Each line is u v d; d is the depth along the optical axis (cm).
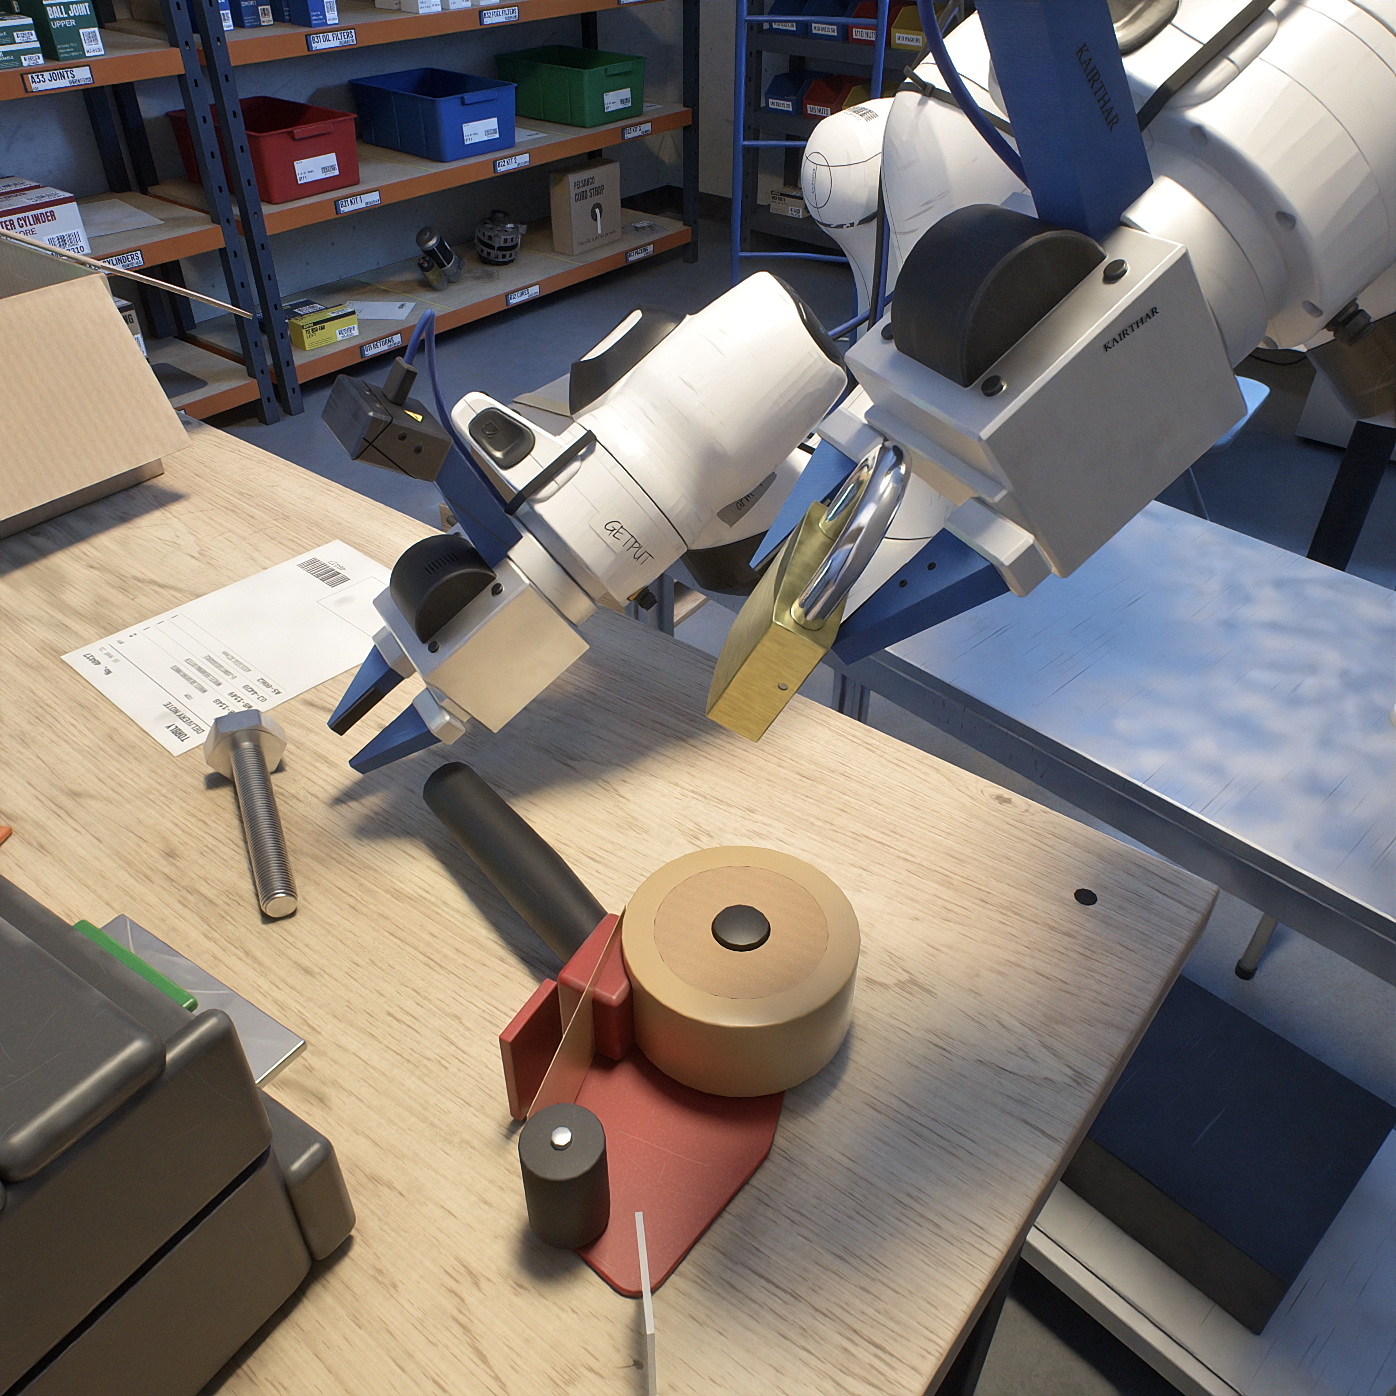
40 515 89.6
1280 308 33.2
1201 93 30.1
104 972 38.0
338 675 74.7
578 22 414.8
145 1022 36.5
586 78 365.1
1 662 75.5
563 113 376.9
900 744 69.7
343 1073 51.3
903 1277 44.4
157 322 329.4
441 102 327.3
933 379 32.3
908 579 32.5
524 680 60.6
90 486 92.0
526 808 65.0
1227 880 85.8
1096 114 29.2
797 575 32.3
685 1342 42.5
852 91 389.8
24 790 65.8
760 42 393.0
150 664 75.4
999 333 30.7
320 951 56.7
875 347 34.7
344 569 84.9
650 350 62.0
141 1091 33.1
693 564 71.3
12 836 62.9
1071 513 32.7
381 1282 44.1
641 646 77.6
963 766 206.7
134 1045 32.7
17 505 81.5
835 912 51.7
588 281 415.9
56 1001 33.8
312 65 343.4
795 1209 46.5
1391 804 86.2
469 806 58.5
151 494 94.0
